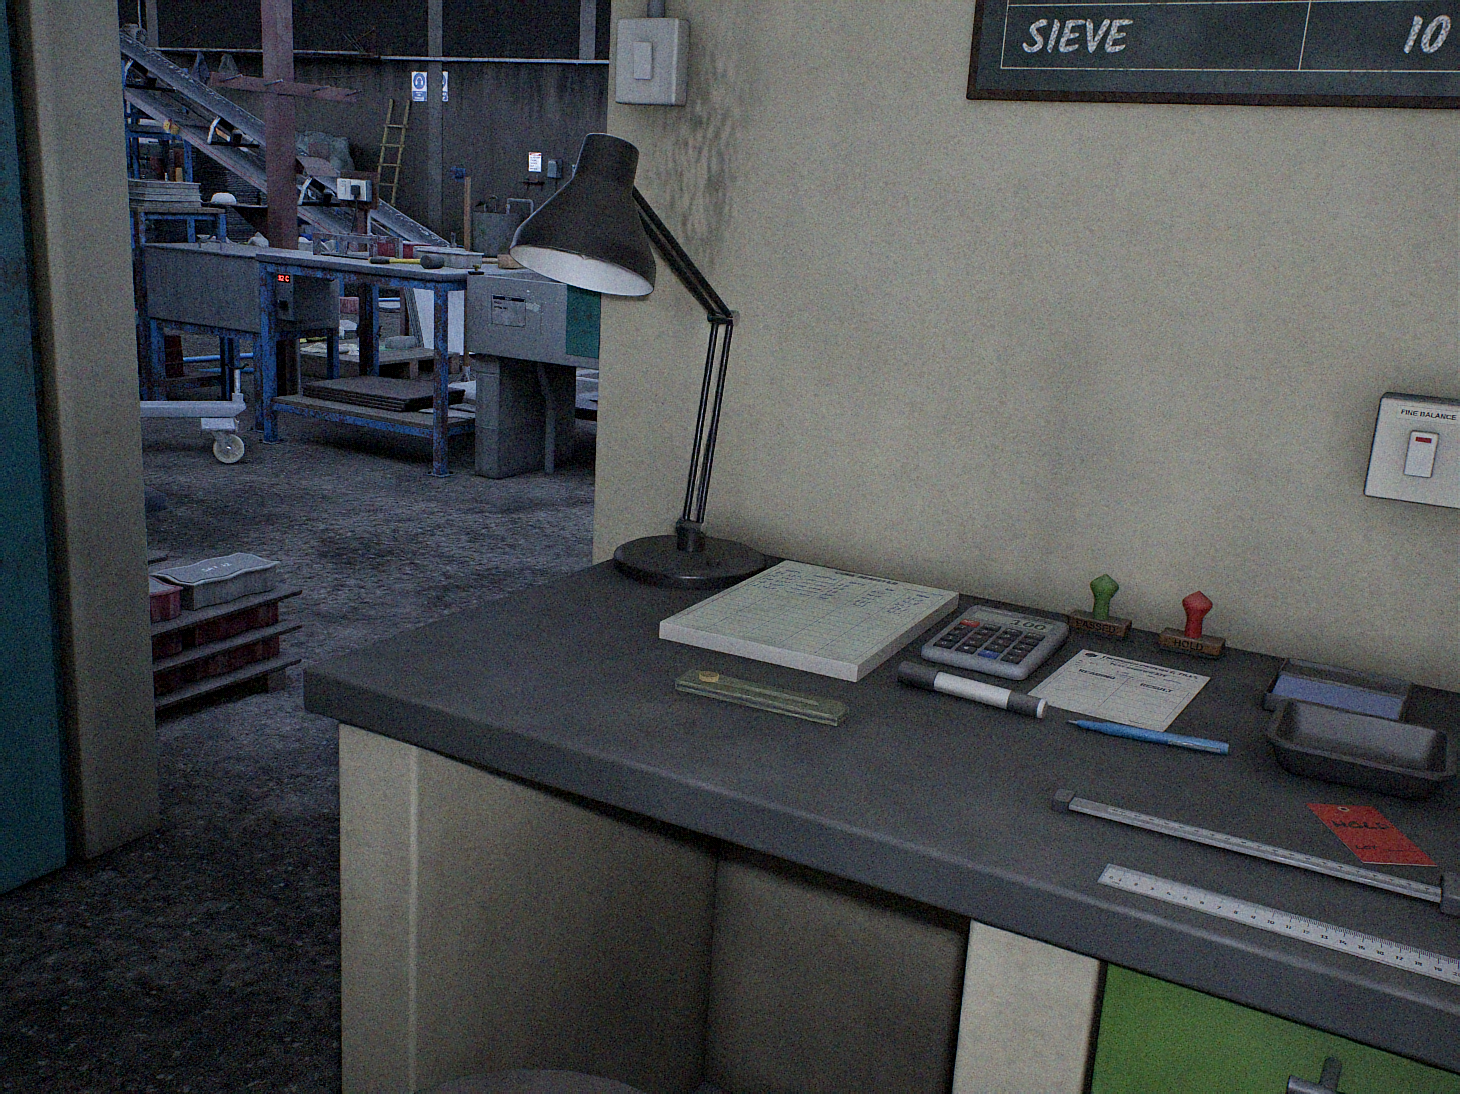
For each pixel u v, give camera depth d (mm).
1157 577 1403
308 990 2067
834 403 1541
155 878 2359
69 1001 2011
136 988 2050
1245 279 1309
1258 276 1303
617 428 1690
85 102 2154
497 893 1325
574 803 1418
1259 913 852
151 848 2459
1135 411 1382
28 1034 1932
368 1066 1286
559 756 1049
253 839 2512
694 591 1453
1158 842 941
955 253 1441
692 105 1557
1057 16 1339
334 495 5126
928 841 921
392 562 4309
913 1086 1664
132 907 2266
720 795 983
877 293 1492
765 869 1709
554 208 1226
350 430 6386
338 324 6503
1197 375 1347
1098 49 1326
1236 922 842
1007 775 1035
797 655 1234
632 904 1563
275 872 2401
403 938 1230
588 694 1145
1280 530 1337
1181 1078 896
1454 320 1232
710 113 1548
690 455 1647
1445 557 1272
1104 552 1425
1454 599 1275
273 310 5867
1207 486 1362
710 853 1716
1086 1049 928
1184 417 1360
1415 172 1225
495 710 1100
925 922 1612
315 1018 2001
